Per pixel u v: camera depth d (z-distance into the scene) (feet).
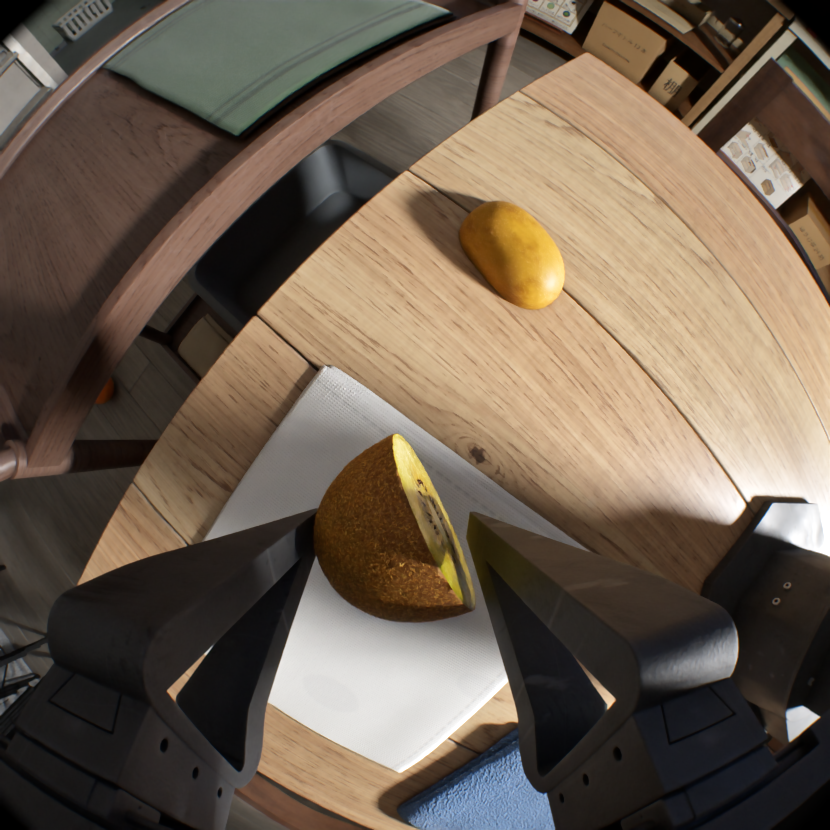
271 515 0.610
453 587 0.259
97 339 0.595
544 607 0.194
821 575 0.454
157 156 0.669
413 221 0.648
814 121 0.504
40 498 2.844
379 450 0.297
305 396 0.620
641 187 0.670
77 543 2.852
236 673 0.201
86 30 2.985
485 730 0.623
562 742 0.178
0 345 0.638
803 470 0.668
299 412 0.618
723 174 0.687
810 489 0.668
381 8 0.675
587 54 0.686
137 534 0.613
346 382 0.623
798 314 0.682
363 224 0.645
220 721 0.175
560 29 2.790
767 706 0.443
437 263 0.647
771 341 0.673
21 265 0.646
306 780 0.605
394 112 3.091
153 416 2.929
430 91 3.116
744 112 0.710
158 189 0.667
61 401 0.588
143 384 2.933
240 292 2.565
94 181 0.661
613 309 0.656
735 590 0.619
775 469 0.663
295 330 0.635
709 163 0.686
